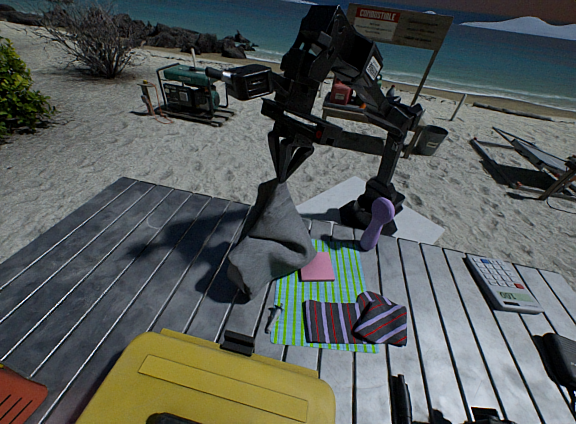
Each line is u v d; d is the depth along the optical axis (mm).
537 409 386
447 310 500
